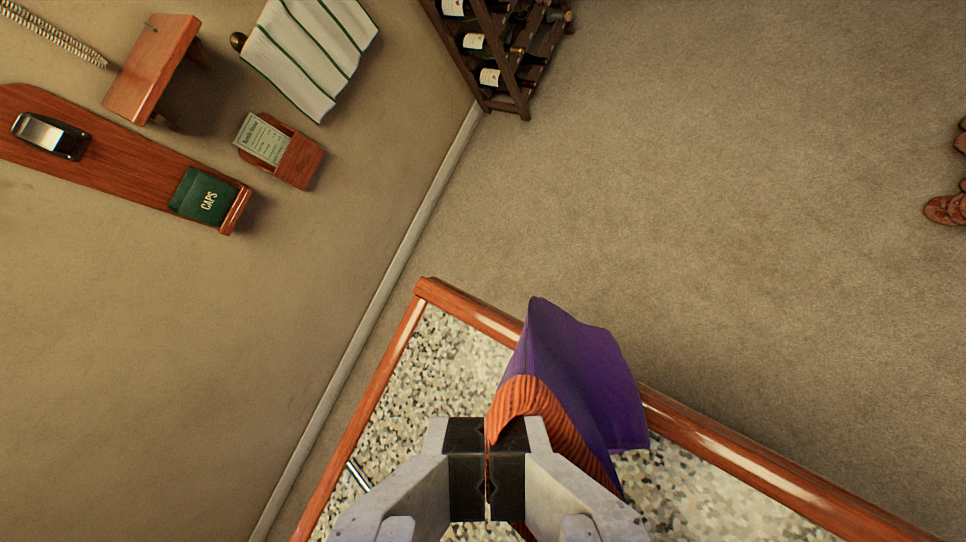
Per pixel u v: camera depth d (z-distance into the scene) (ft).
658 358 3.736
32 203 2.227
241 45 2.735
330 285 4.461
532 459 0.236
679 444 0.691
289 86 2.968
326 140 3.671
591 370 0.672
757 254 3.606
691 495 0.671
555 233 4.577
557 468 0.226
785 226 3.567
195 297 3.220
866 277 3.215
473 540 0.813
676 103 4.350
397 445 0.954
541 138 5.031
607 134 4.626
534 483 0.236
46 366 2.575
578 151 4.738
